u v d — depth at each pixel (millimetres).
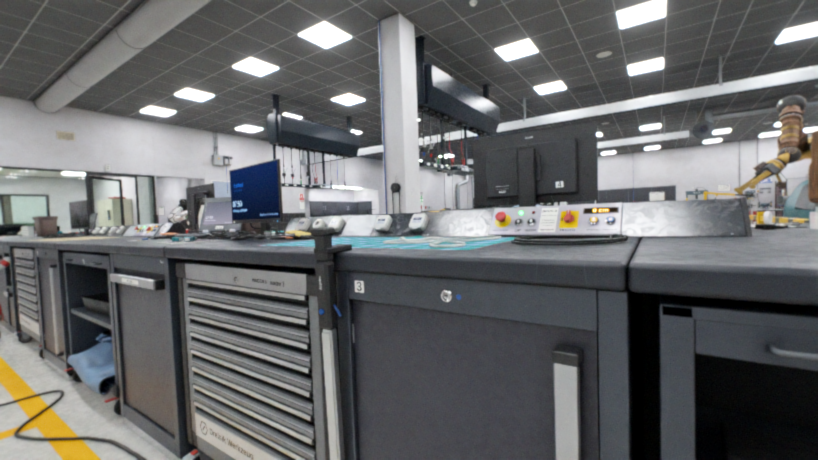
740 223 997
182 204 4759
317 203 16025
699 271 537
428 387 850
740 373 964
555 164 1554
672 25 5602
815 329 490
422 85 5568
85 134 8512
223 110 8980
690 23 5561
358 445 994
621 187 18684
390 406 919
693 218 1064
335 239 1565
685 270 546
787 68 7580
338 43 5773
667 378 586
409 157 5140
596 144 1487
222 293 1361
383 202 17777
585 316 640
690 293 545
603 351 626
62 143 8180
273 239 1787
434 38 5727
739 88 6666
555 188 1559
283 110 9164
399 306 886
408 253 863
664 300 605
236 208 2169
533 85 8034
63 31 5122
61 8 4587
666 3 4986
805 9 5278
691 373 568
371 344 944
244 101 8372
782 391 920
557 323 668
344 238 1618
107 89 7331
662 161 17651
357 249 1028
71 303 2555
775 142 15401
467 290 767
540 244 931
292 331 1128
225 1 4573
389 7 4839
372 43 5820
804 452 750
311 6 4750
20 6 4514
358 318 965
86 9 4628
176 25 5075
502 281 712
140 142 9419
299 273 1099
